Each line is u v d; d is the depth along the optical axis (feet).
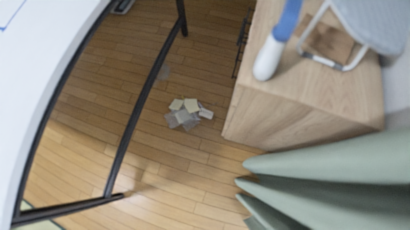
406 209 0.602
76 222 3.234
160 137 3.806
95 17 1.517
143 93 3.344
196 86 4.129
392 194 0.670
